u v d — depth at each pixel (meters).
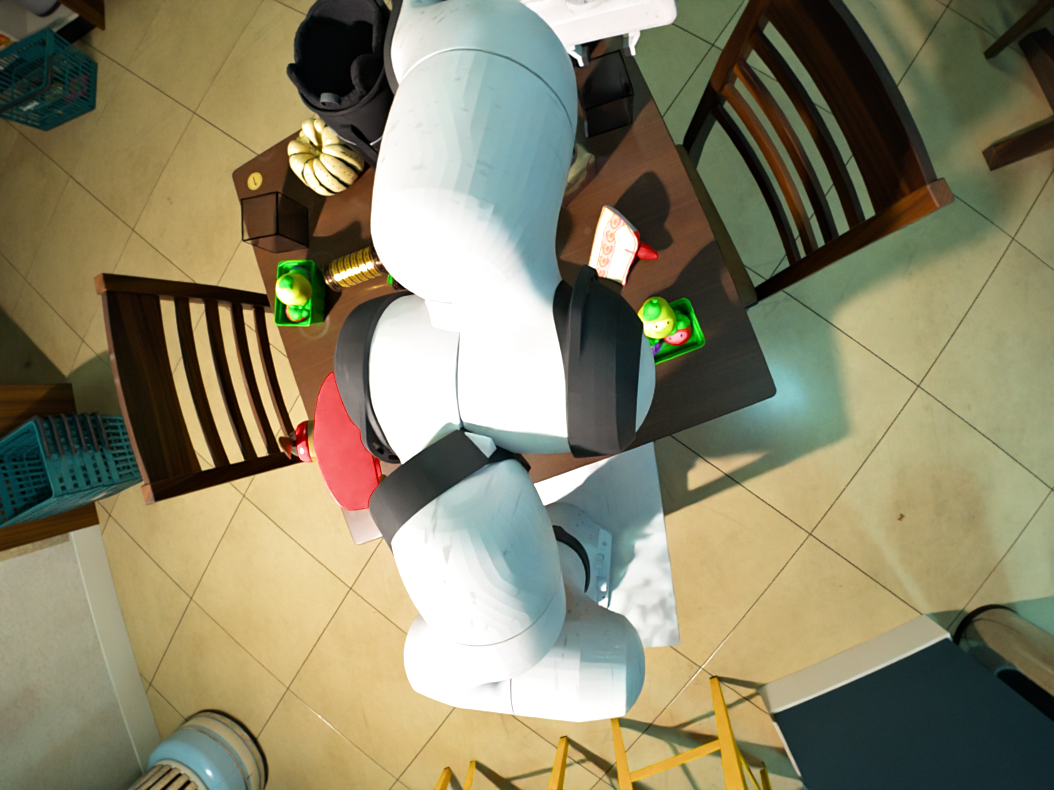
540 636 0.295
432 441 0.255
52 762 1.388
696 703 1.401
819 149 0.604
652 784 1.433
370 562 1.570
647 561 0.740
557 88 0.216
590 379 0.224
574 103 0.238
